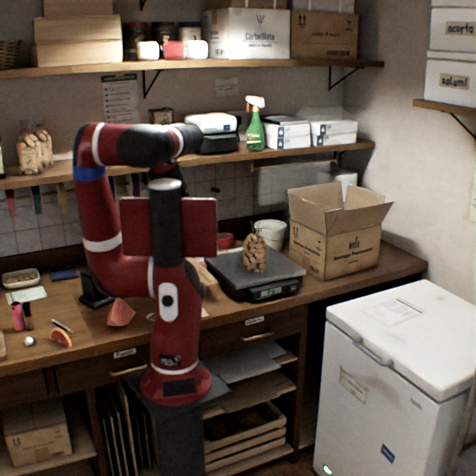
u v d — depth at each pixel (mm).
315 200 2247
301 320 2010
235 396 2087
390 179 2384
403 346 1684
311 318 2952
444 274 2173
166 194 1271
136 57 1945
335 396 1993
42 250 2126
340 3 2103
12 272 2069
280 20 2008
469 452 1561
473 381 1433
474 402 1449
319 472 2198
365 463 1870
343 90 2573
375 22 2270
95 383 1678
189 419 1491
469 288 2056
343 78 2413
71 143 2052
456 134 1987
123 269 1418
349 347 1859
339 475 2051
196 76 2205
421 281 2151
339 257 2071
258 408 2431
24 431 1669
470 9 1539
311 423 2438
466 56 1597
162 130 1227
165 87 2158
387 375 1685
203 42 1935
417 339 1722
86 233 1358
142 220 1354
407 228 2336
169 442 1513
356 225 2051
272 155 2193
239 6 1918
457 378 1506
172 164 1639
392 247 2410
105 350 1646
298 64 2075
